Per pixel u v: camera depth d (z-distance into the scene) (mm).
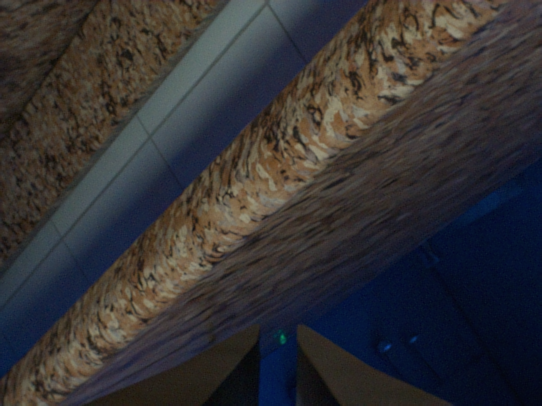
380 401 201
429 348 5711
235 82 970
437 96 507
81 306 675
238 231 548
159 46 980
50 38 1032
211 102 998
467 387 5723
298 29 905
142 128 1071
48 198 1166
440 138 633
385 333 5620
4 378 772
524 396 5823
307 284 962
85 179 1157
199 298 652
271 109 523
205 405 201
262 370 5206
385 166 608
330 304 1372
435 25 432
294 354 5322
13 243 1237
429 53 440
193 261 574
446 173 810
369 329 5584
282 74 932
